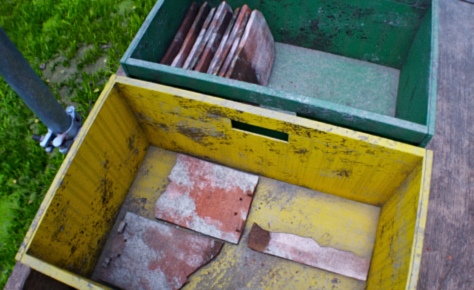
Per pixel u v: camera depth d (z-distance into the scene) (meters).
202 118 0.727
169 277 0.775
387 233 0.696
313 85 0.990
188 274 0.775
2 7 5.148
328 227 0.812
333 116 0.661
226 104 0.665
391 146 0.604
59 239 0.649
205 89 0.721
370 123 0.642
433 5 0.750
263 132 0.819
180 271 0.779
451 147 0.895
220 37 0.901
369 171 0.694
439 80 0.992
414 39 0.876
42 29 4.811
